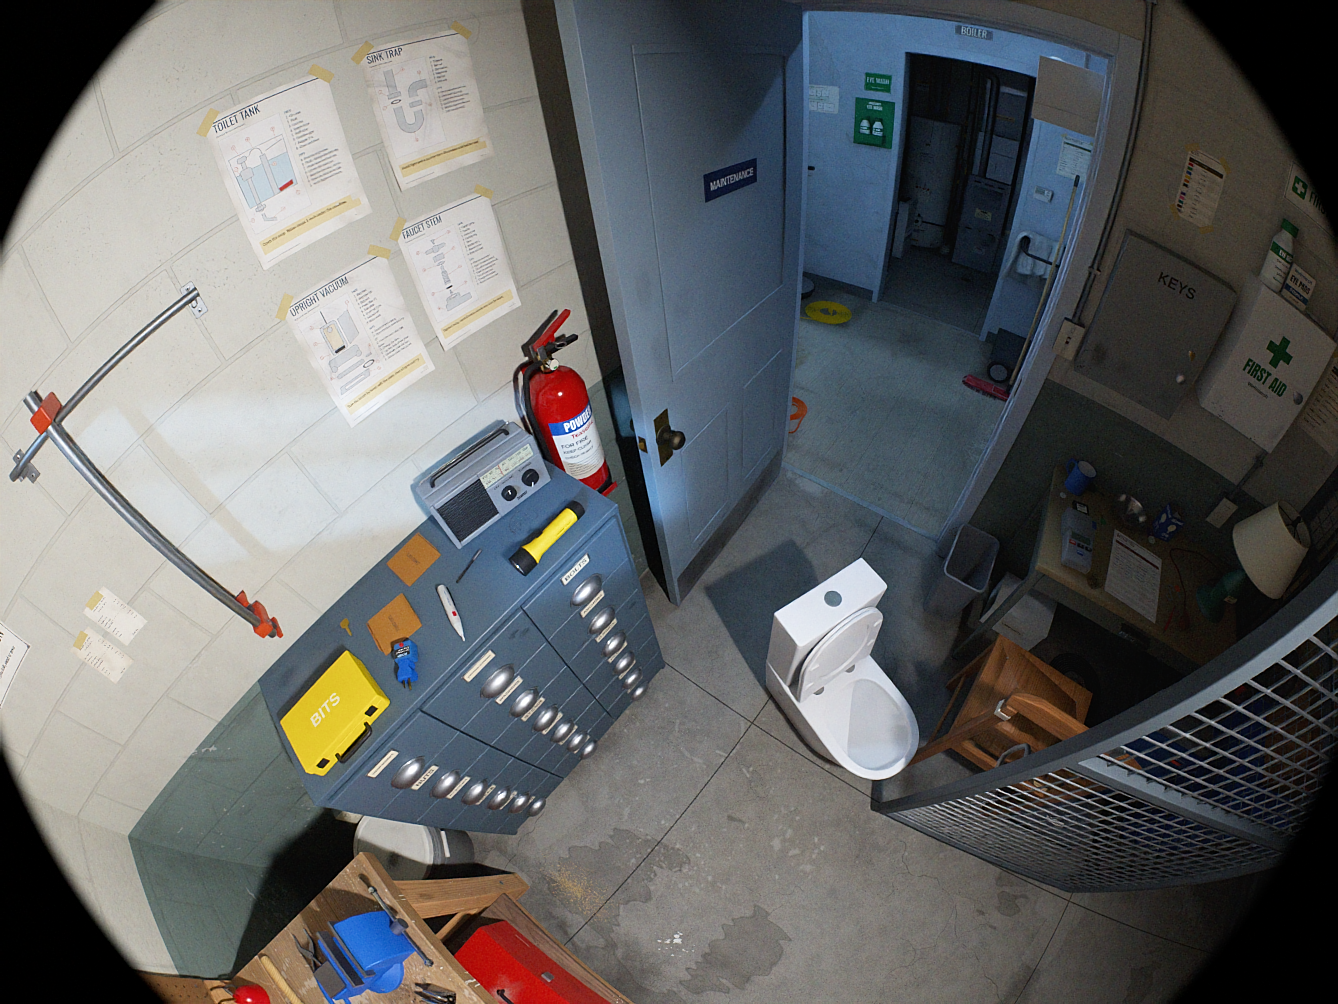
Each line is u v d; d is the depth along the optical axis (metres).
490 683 0.898
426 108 0.604
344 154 0.546
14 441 0.245
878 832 1.314
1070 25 0.488
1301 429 0.558
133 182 0.288
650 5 0.580
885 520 2.174
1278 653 0.187
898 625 1.822
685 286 1.081
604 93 0.634
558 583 0.961
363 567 0.955
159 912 0.383
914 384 2.833
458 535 0.960
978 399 2.695
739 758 1.563
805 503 2.293
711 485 1.723
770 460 2.180
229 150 0.391
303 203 0.537
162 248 0.381
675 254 0.997
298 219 0.544
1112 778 0.457
